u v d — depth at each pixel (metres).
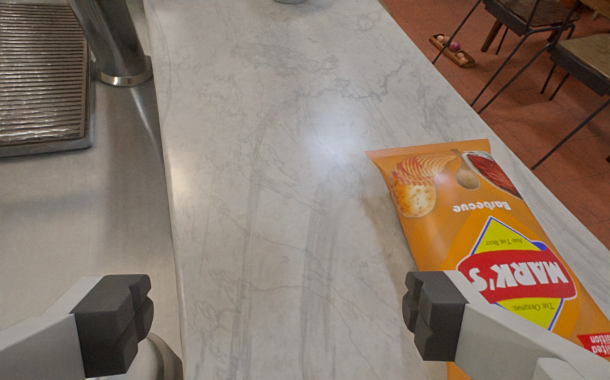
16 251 0.429
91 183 0.497
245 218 0.254
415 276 0.094
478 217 0.216
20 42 0.632
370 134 0.325
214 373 0.192
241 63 0.373
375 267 0.241
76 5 0.536
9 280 0.408
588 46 1.834
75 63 0.618
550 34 2.901
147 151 0.544
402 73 0.394
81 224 0.457
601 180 1.922
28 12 0.688
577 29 2.979
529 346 0.073
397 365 0.204
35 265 0.420
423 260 0.214
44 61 0.612
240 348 0.200
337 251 0.245
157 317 0.396
